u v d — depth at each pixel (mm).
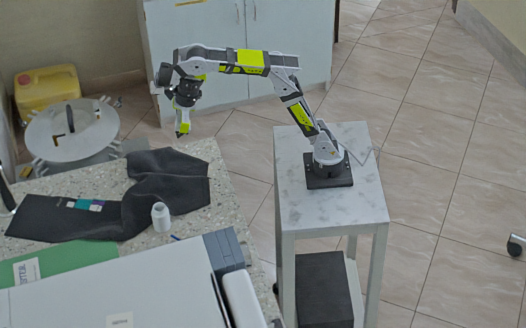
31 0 3356
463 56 4239
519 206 3333
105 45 3661
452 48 4297
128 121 3647
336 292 2550
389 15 4542
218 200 2121
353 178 2185
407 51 4249
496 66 4179
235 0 3318
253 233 3129
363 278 2974
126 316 1366
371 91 3939
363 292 2920
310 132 2041
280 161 2225
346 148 2240
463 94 3960
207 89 3563
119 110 3708
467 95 3955
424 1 4694
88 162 2474
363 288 2935
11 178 3034
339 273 2615
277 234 2636
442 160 3547
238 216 2077
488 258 3088
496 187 3421
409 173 3465
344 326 2489
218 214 2079
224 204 2110
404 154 3566
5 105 3434
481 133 3717
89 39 3603
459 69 4138
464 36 4403
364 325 2408
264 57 1902
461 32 4435
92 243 1946
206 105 3621
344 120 3741
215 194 2139
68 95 3370
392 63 4149
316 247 3088
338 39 4308
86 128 2523
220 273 1478
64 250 1922
